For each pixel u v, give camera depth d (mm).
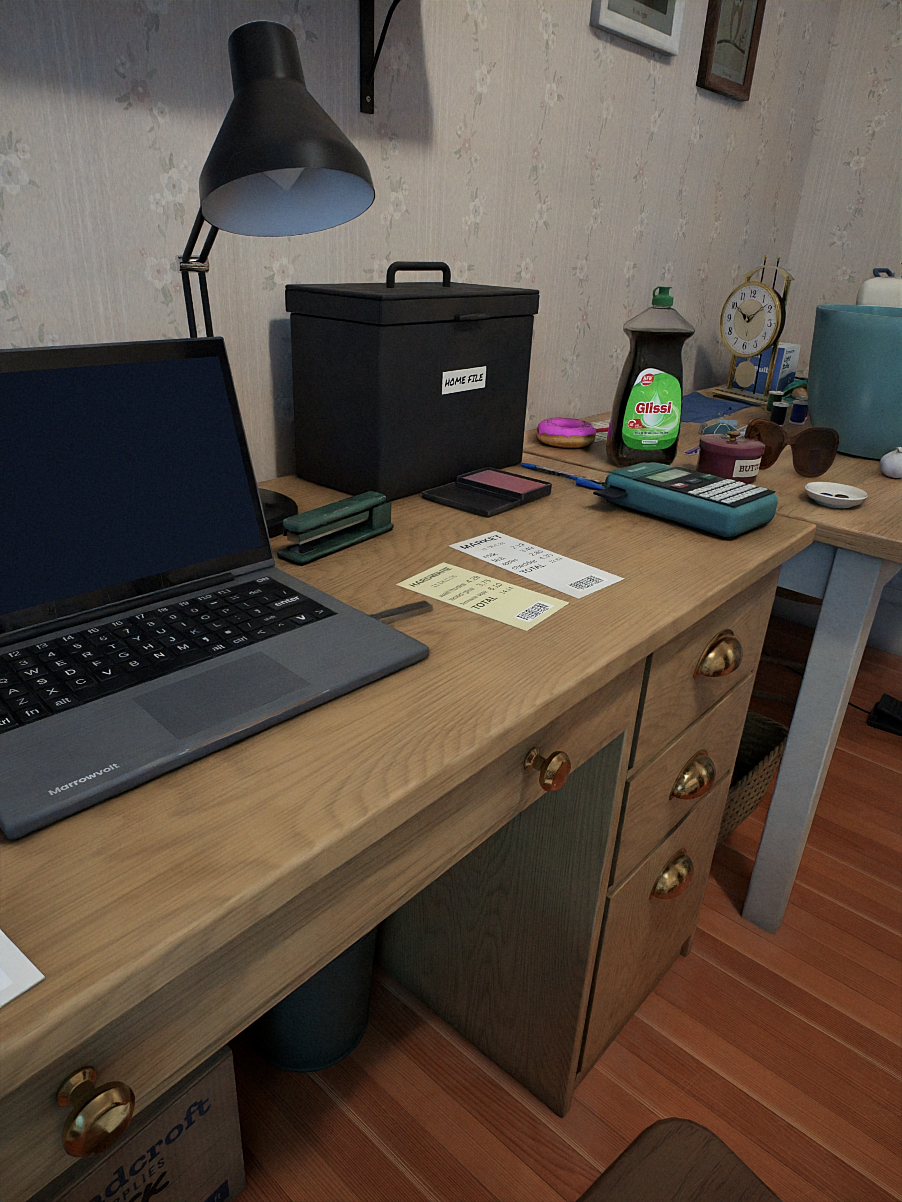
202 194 586
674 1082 1111
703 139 1704
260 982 474
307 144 558
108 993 359
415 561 832
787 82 1910
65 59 776
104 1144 372
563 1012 993
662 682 823
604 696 723
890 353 1276
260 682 572
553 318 1500
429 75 1110
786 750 1236
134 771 475
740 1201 565
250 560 751
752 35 1694
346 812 469
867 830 1614
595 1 1306
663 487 975
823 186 2132
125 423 667
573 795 875
